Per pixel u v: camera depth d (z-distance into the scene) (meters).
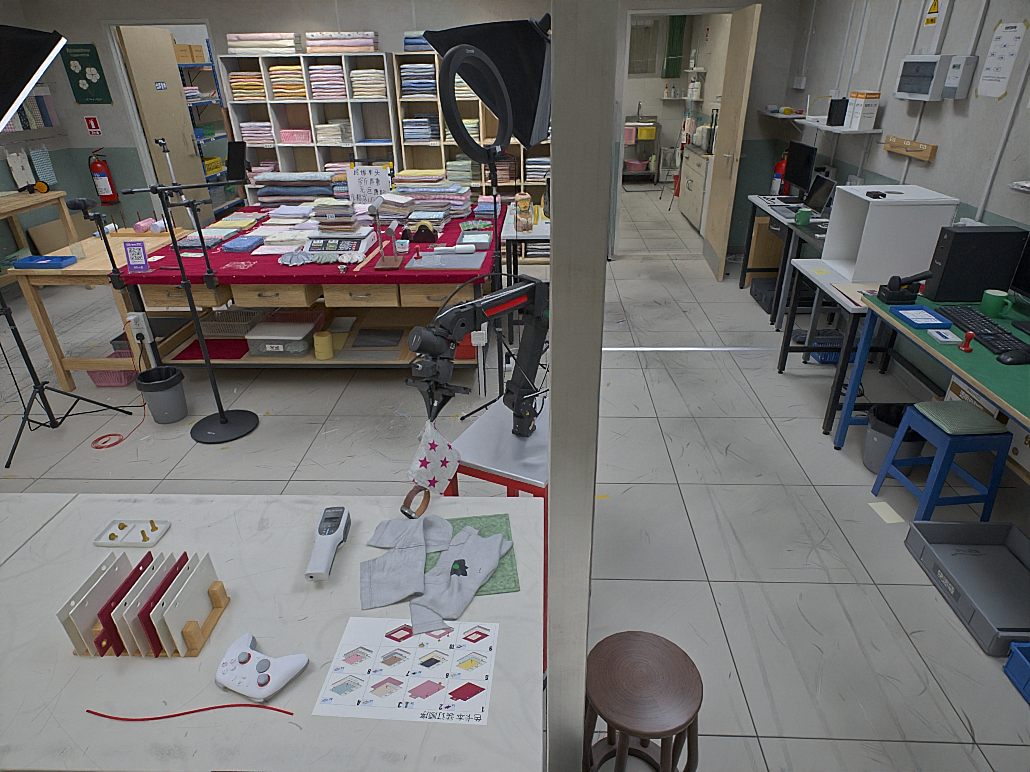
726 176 5.211
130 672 1.141
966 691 1.923
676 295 5.139
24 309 5.093
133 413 3.542
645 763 1.742
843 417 3.008
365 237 3.602
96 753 1.009
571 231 0.540
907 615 2.184
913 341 2.453
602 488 2.853
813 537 2.541
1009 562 2.357
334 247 3.576
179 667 1.148
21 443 3.282
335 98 5.395
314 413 3.507
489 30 2.946
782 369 3.830
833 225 3.440
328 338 3.580
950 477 2.883
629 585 2.325
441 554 1.388
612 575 2.371
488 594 1.288
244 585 1.324
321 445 3.210
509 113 2.736
